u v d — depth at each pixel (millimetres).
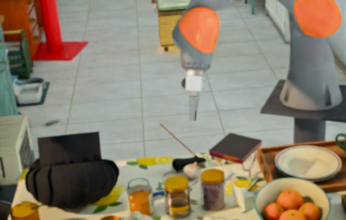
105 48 5459
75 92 4616
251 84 4544
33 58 5307
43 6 5240
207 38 2013
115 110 4289
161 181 1990
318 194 1758
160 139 3865
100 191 1826
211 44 2028
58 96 4570
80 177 1791
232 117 4077
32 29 5129
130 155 3705
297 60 2392
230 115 4106
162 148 3758
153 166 2078
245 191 1839
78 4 6821
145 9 6478
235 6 6377
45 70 5067
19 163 3096
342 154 2057
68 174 1787
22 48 4778
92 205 1891
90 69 5022
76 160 1829
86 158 1844
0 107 3512
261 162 2018
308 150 2047
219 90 4483
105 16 6342
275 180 1811
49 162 1838
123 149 3778
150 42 5526
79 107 4371
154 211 1842
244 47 5258
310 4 2225
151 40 5574
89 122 4149
